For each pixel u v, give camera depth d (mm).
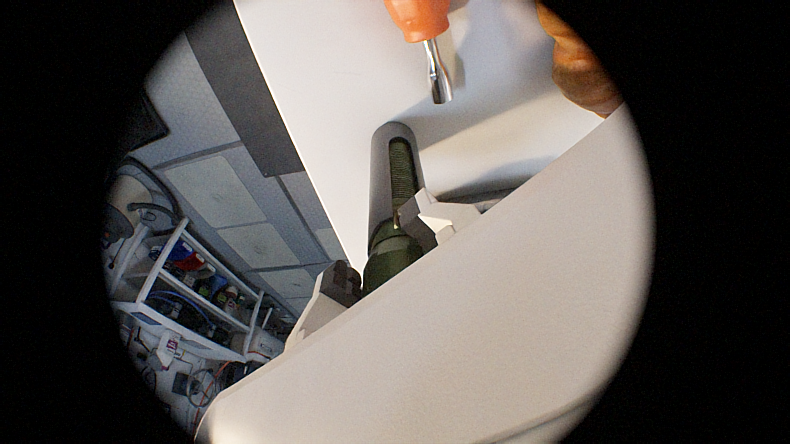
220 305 1938
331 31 137
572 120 176
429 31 116
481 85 161
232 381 2073
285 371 69
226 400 87
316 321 102
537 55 143
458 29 135
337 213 257
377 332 51
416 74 157
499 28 133
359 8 128
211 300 1918
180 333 1313
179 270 1705
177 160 1163
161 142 1078
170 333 1288
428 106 173
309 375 59
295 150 1146
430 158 207
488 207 209
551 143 192
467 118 180
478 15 128
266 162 1193
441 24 115
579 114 171
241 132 1067
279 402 61
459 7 126
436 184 228
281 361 74
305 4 125
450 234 66
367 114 178
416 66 153
